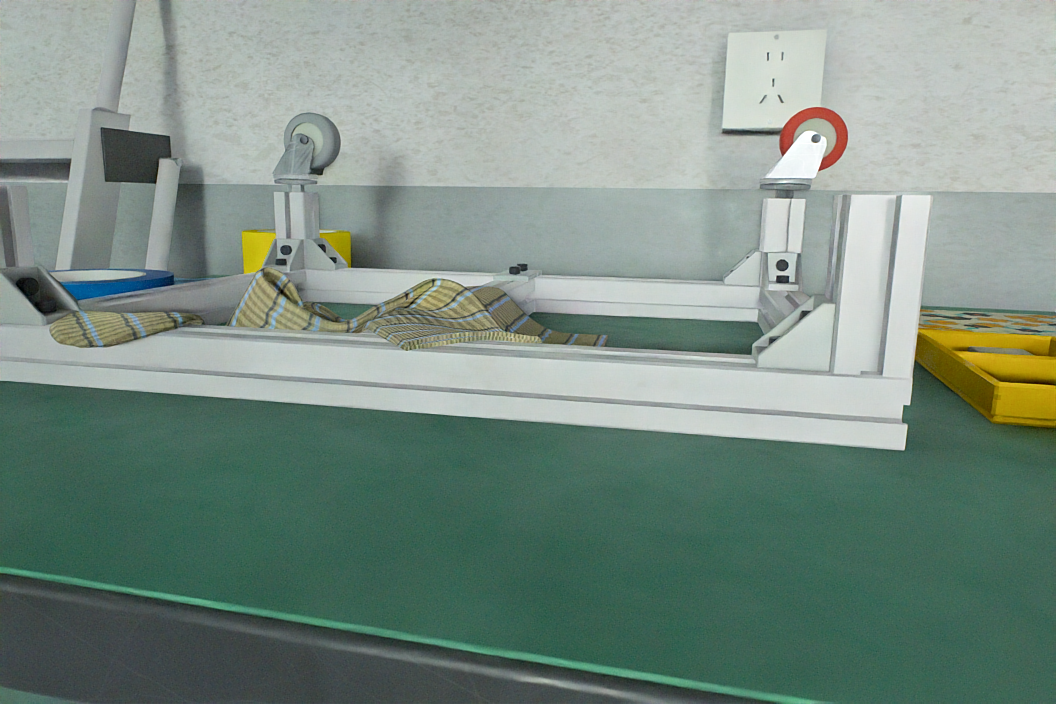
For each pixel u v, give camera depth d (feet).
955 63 2.325
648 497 0.828
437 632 0.564
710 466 0.928
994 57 2.297
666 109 2.561
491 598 0.613
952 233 2.412
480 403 1.113
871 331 1.004
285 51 2.866
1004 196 2.357
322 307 1.620
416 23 2.721
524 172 2.721
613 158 2.634
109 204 2.710
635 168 2.621
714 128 2.533
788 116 2.348
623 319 2.071
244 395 1.197
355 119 2.845
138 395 1.217
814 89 2.316
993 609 0.608
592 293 2.166
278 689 0.589
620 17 2.544
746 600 0.616
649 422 1.063
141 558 0.672
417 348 1.114
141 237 3.176
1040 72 2.275
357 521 0.755
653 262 2.664
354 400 1.157
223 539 0.712
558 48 2.613
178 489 0.831
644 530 0.744
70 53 3.101
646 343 1.726
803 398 1.039
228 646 0.594
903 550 0.710
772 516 0.782
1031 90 2.289
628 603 0.609
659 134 2.581
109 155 2.683
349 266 2.667
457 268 2.850
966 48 2.311
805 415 1.039
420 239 2.866
